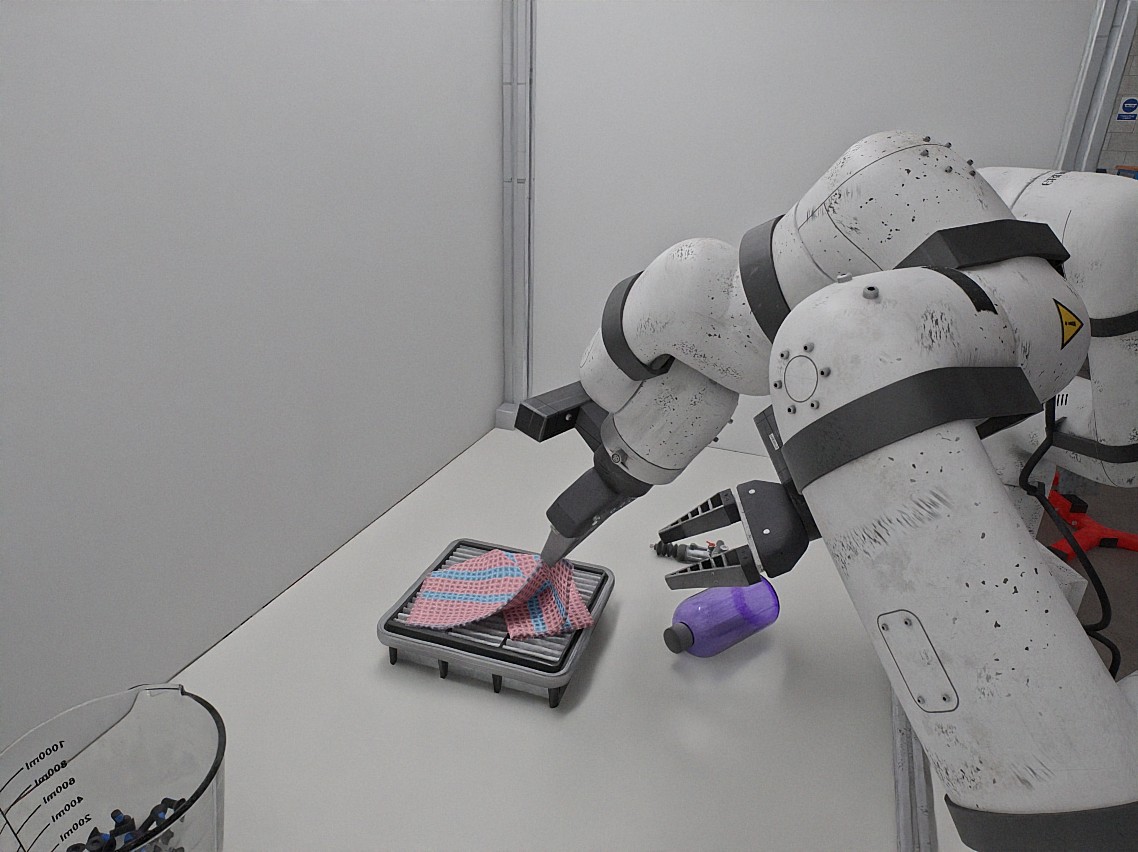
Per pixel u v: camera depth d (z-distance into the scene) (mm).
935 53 951
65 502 574
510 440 1258
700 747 643
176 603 695
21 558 549
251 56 674
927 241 334
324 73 766
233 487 739
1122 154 8491
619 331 494
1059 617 242
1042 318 320
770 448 663
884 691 714
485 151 1116
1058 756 236
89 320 569
